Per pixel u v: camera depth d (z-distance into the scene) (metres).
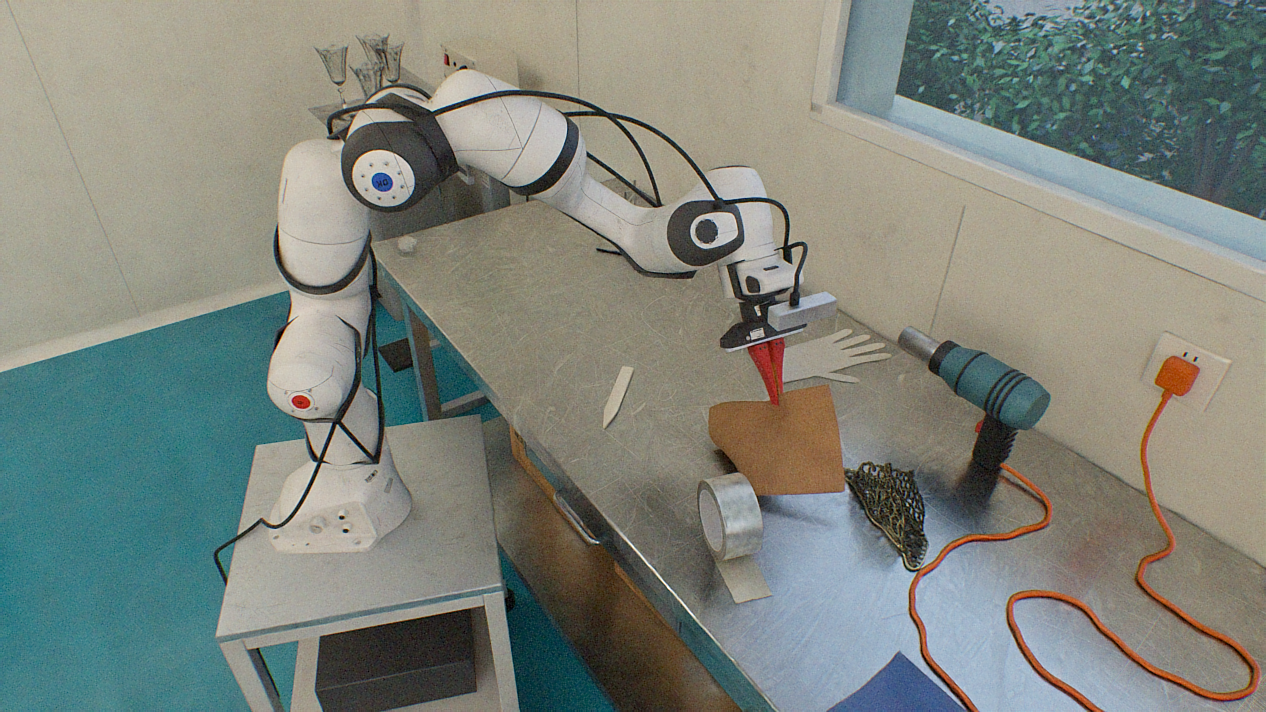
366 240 1.036
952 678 0.908
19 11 2.212
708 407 1.294
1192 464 1.083
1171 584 1.016
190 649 1.775
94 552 1.993
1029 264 1.184
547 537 1.810
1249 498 1.036
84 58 2.346
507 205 2.382
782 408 1.151
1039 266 1.172
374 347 1.162
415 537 1.283
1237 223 1.221
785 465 1.119
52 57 2.302
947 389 1.337
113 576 1.934
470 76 0.927
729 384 1.344
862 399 1.314
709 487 1.010
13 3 2.196
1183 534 1.083
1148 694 0.893
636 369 1.376
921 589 1.007
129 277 2.708
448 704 1.441
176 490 2.167
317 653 1.522
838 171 1.434
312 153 0.951
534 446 1.250
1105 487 1.154
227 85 2.594
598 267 1.660
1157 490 1.136
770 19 1.448
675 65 1.717
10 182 2.390
